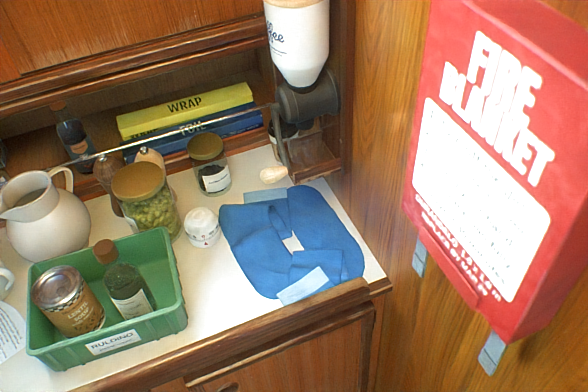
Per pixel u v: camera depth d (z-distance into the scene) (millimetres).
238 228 945
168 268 894
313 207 971
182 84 1260
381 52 608
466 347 650
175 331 795
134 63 854
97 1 801
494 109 361
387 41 585
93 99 1197
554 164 321
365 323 902
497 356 522
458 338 664
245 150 1101
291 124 993
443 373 755
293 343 846
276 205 980
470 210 437
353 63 694
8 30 777
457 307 637
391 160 681
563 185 320
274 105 755
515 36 318
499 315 448
